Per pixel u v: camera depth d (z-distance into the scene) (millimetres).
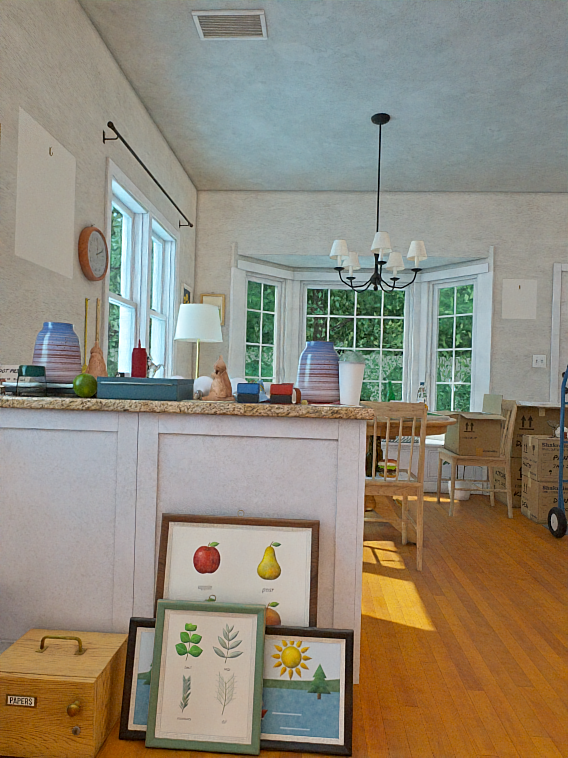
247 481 1494
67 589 1526
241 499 1495
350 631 1373
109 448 1519
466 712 1508
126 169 3049
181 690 1354
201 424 1495
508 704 1552
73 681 1263
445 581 2517
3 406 1509
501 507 4112
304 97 3159
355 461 1467
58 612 1528
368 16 2448
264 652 1382
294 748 1322
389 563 2748
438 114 3312
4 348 1915
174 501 1507
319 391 1611
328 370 1620
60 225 2299
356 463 1467
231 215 4748
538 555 2951
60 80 2263
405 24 2495
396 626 2033
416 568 2685
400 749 1347
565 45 2613
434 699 1566
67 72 2322
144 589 1504
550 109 3215
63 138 2303
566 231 4565
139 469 1506
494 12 2398
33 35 2045
